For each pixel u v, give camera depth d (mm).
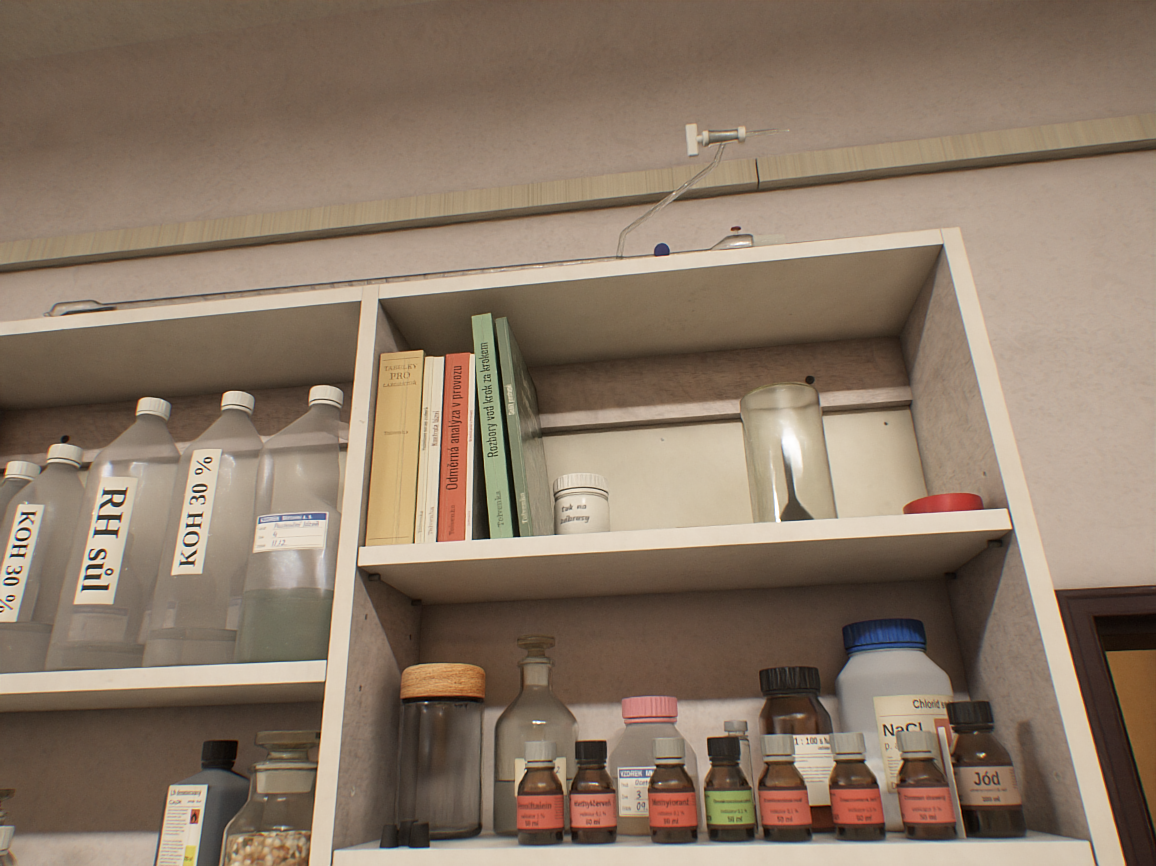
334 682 691
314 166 1197
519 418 779
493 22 1193
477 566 743
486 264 1084
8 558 791
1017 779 695
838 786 627
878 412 922
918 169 1038
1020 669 672
